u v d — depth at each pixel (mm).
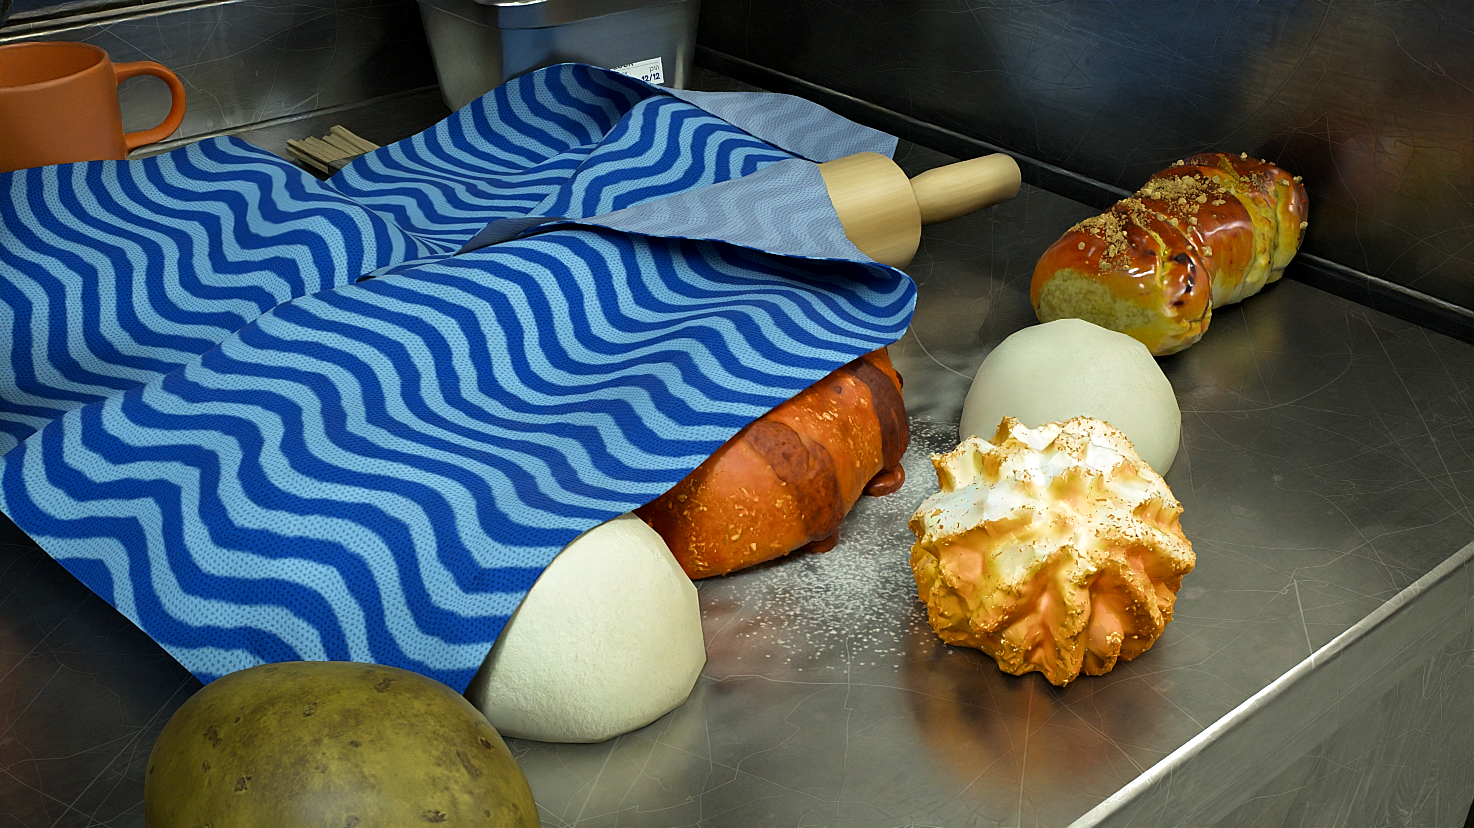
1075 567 395
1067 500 406
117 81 662
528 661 384
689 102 777
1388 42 624
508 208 714
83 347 591
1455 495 500
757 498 445
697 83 944
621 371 501
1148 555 403
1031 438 426
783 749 392
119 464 456
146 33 811
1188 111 717
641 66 823
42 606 451
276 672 317
